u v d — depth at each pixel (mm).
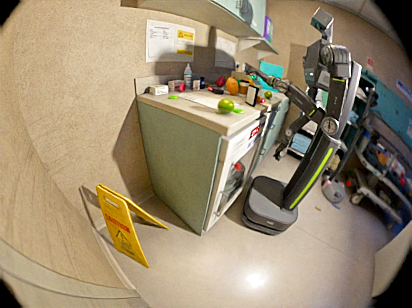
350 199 1068
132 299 402
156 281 634
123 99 680
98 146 677
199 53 910
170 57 758
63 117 452
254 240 911
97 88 535
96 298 197
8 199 95
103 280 355
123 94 665
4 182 96
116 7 347
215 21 696
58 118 431
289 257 747
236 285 630
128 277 616
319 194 1262
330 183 1192
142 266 705
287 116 2009
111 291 315
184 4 442
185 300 544
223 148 473
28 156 278
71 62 364
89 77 474
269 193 1006
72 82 417
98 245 651
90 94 521
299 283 541
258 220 882
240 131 512
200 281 662
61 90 389
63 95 409
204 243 900
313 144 670
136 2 393
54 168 485
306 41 1199
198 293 590
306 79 544
